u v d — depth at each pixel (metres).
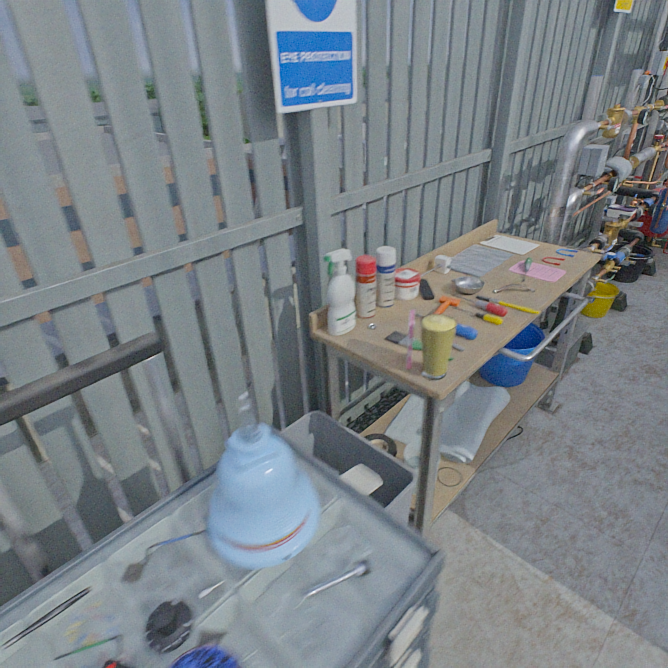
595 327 2.887
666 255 3.835
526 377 2.114
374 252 1.769
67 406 1.089
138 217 1.060
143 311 1.149
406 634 0.542
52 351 1.955
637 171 3.329
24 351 0.979
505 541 1.647
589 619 1.411
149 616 0.568
